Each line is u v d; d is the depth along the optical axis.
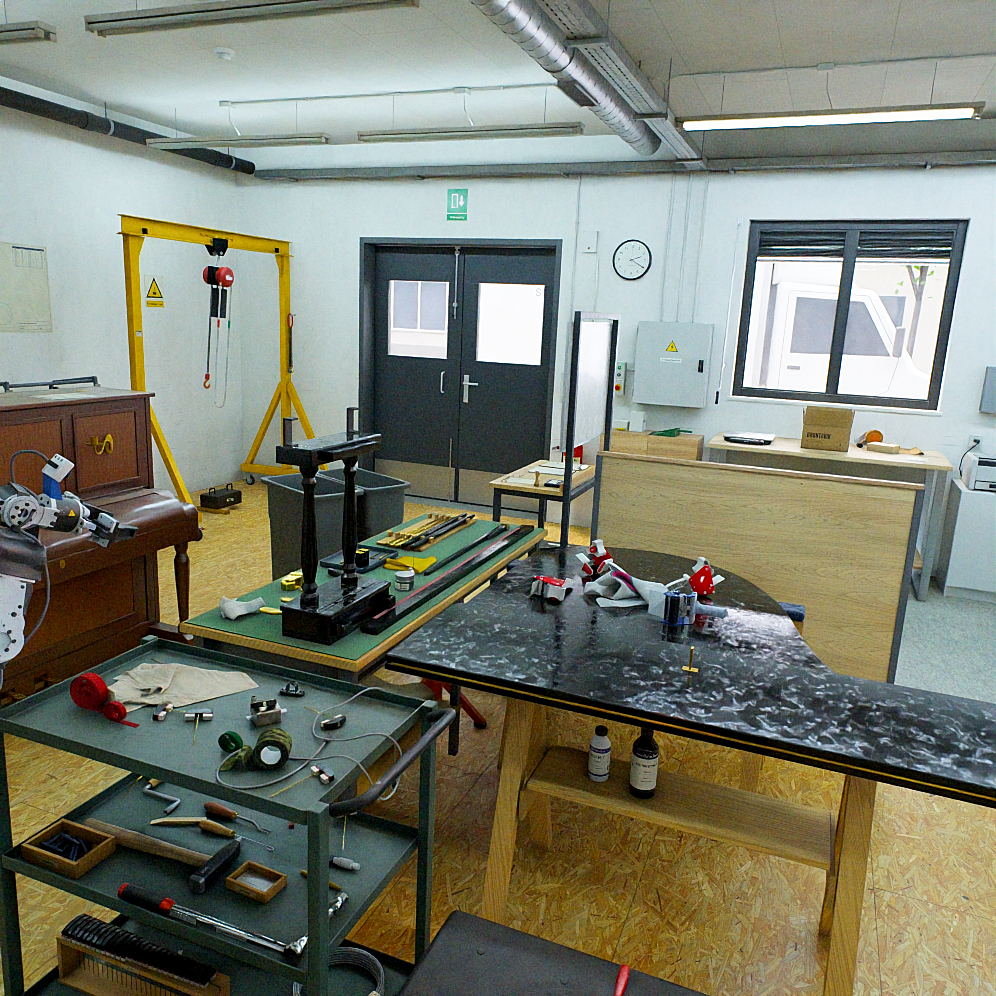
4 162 5.430
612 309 6.387
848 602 3.504
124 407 3.690
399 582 2.727
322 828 1.355
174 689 1.800
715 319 6.112
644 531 3.785
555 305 6.546
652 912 2.413
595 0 3.577
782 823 2.134
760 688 2.085
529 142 6.394
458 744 3.031
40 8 4.036
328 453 2.207
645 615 2.639
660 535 3.760
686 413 6.319
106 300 6.300
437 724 1.600
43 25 3.579
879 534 3.409
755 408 6.121
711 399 6.229
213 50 4.552
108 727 1.635
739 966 2.229
